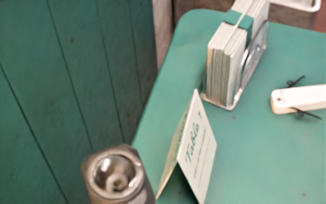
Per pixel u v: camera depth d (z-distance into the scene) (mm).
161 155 719
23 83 809
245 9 702
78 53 998
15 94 793
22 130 844
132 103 1462
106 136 1303
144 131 742
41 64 854
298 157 708
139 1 1289
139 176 316
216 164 707
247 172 698
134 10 1268
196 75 797
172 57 819
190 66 807
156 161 714
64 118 1009
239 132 735
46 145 955
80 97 1066
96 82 1137
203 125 659
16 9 729
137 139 735
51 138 970
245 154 714
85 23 993
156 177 699
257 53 786
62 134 1019
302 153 711
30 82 832
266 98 767
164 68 807
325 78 785
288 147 718
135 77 1427
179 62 813
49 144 968
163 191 687
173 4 1671
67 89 989
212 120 749
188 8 1610
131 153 327
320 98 739
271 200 673
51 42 870
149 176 701
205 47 829
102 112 1227
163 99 773
